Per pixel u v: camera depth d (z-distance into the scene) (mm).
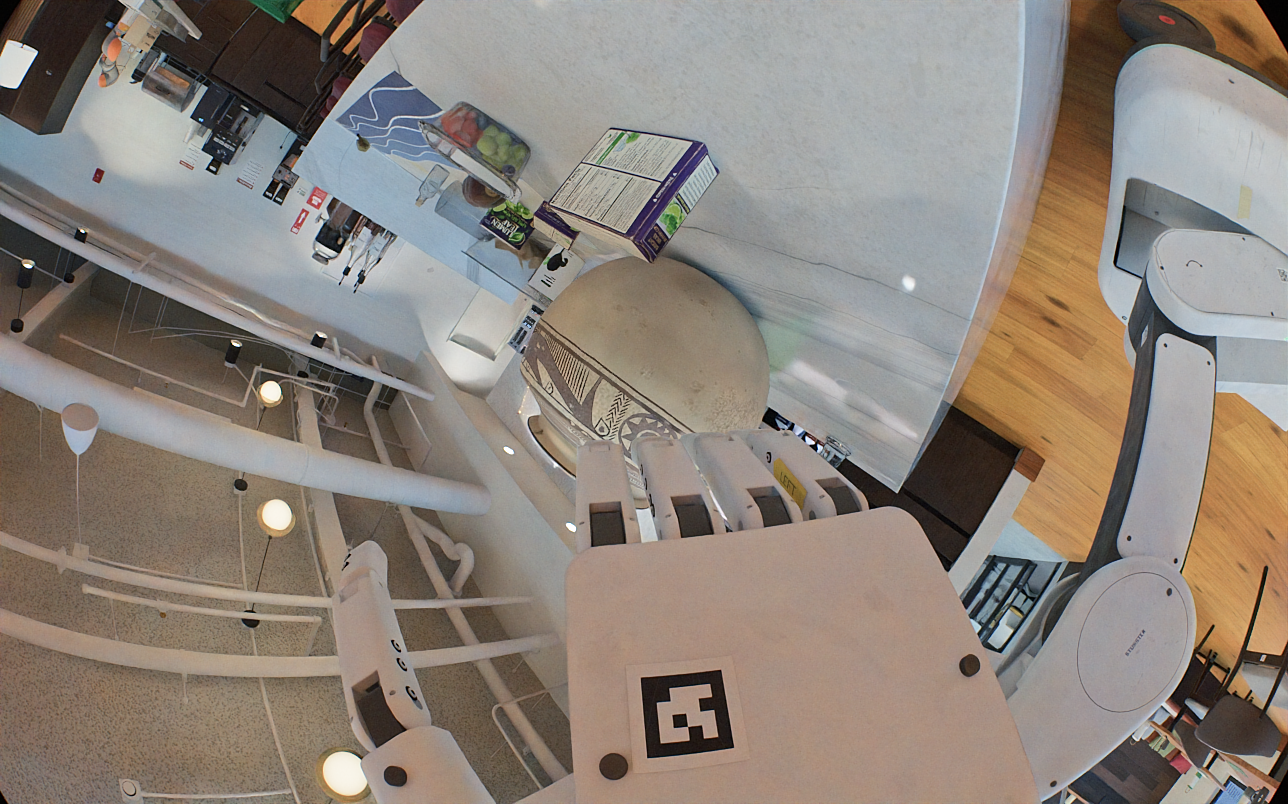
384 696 64
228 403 3086
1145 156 213
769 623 67
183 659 960
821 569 75
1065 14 149
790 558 77
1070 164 545
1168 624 144
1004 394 1642
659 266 396
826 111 132
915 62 85
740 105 161
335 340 4089
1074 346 991
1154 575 173
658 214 216
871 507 2348
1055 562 2930
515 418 5073
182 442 1690
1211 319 171
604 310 370
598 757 50
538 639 2931
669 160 215
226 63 1804
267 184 3117
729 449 129
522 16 167
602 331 363
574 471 418
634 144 232
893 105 107
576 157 342
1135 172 245
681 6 118
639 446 137
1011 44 55
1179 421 210
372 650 74
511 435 4943
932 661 59
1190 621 125
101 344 1886
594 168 244
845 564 76
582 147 313
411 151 800
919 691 55
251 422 3188
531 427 455
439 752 57
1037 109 107
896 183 142
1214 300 165
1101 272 425
